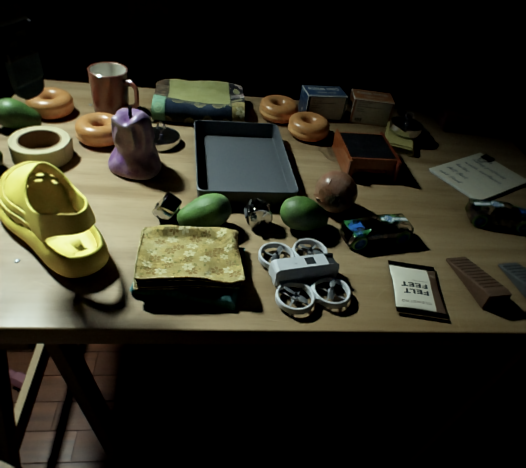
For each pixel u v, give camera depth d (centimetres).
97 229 66.0
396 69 237.0
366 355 128.0
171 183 84.1
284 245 72.4
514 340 67.3
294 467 121.3
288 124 104.1
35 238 63.4
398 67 236.4
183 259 64.6
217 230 69.9
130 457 95.4
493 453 108.4
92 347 141.5
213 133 98.9
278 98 109.6
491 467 110.8
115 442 89.7
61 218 58.8
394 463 108.4
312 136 100.6
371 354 124.4
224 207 72.4
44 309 59.3
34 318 58.1
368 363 126.3
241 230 76.3
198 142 95.9
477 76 243.8
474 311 68.5
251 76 152.1
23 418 101.3
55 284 62.7
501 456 107.1
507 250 81.0
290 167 86.8
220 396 84.9
